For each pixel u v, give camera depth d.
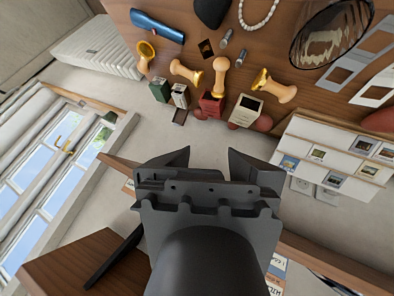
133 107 0.616
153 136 0.538
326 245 0.339
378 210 0.356
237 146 0.483
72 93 0.671
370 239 0.332
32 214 0.607
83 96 0.649
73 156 0.710
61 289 0.198
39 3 0.737
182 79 0.375
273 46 0.200
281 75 0.239
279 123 0.366
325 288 0.305
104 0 0.237
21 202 0.584
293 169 0.321
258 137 0.489
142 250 0.380
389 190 0.373
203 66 0.298
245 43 0.213
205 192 0.052
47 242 0.371
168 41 0.271
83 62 0.668
